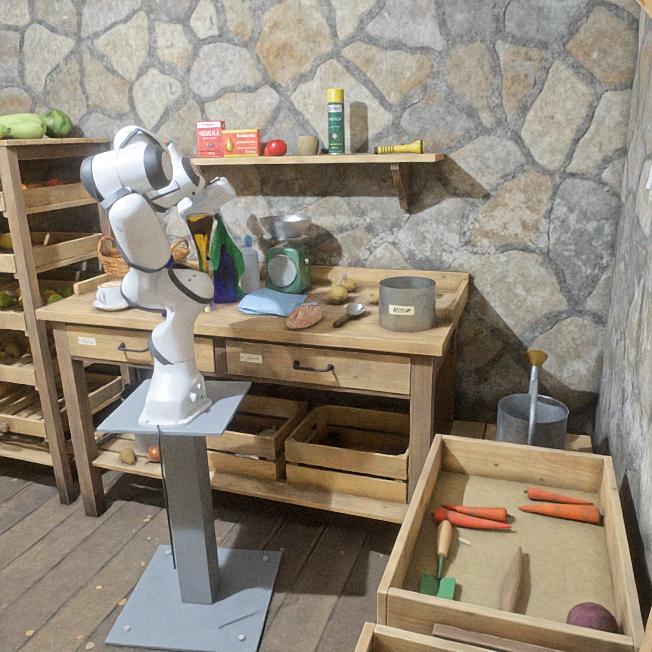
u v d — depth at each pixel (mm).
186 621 1791
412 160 1892
